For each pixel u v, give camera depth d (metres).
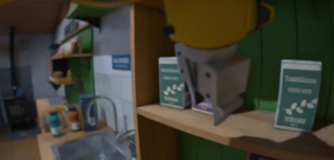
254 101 0.456
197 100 0.264
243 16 0.125
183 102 0.481
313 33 0.307
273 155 0.233
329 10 0.259
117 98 1.070
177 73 0.480
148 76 0.543
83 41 1.476
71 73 1.953
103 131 1.146
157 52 0.564
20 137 2.209
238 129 0.329
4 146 1.767
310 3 0.296
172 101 0.502
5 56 2.529
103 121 1.313
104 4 0.082
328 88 0.290
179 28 0.141
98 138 1.081
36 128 2.714
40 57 3.204
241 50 0.471
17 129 2.487
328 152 0.169
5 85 2.554
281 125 0.295
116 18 1.007
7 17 1.970
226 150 0.535
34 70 3.117
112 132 1.136
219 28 0.125
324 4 0.265
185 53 0.172
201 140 0.613
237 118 0.393
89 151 1.028
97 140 1.079
